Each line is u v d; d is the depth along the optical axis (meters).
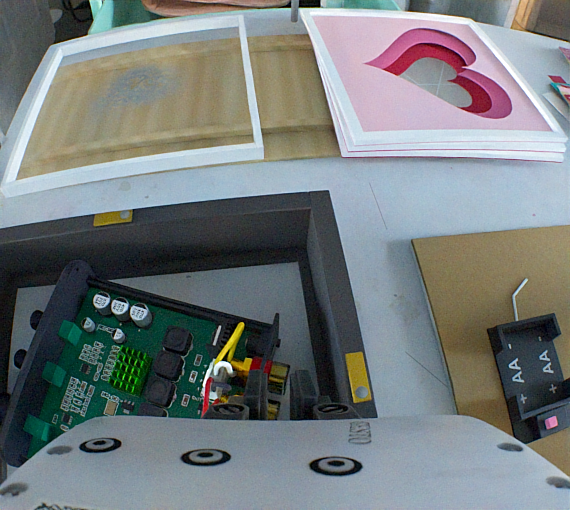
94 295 0.240
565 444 0.204
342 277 0.215
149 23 0.428
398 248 0.280
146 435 0.076
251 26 0.420
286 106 0.342
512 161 0.330
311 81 0.361
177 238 0.243
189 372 0.220
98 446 0.066
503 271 0.265
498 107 0.337
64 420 0.198
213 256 0.264
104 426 0.081
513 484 0.051
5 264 0.236
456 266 0.266
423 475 0.057
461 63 0.381
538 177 0.323
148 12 0.637
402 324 0.252
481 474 0.056
